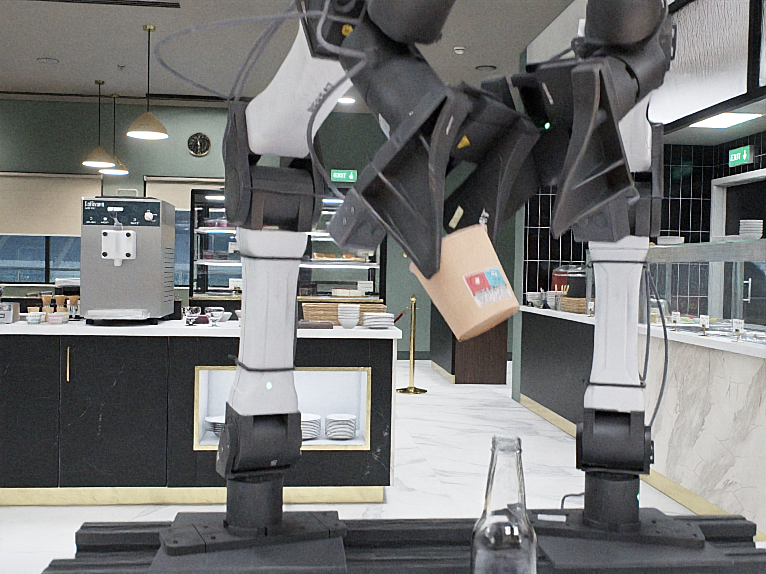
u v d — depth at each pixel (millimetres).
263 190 831
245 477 908
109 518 3954
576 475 4974
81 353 4084
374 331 4206
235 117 856
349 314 4234
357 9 646
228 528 906
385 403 4242
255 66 8504
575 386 6093
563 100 634
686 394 4346
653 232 941
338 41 665
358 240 647
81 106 10590
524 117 611
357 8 646
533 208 7592
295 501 4269
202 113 10744
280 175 859
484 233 585
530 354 7296
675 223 7731
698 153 7736
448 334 9032
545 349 6853
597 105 596
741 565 904
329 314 4444
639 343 4959
